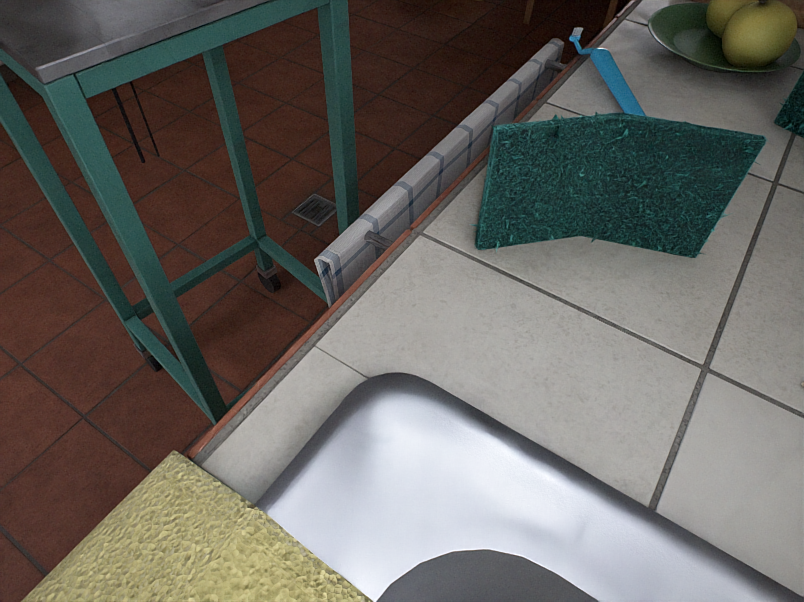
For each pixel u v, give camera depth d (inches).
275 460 10.74
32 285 59.67
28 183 70.39
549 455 10.39
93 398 51.17
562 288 13.68
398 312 13.11
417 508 10.04
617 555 9.58
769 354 12.54
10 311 57.38
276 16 25.75
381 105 83.16
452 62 91.77
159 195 69.34
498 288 13.64
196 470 10.31
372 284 13.70
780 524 10.14
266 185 70.91
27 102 82.14
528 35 98.40
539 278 13.88
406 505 10.07
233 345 55.20
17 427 49.19
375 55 92.81
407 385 11.27
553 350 12.50
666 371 12.19
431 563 9.70
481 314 13.11
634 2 24.42
